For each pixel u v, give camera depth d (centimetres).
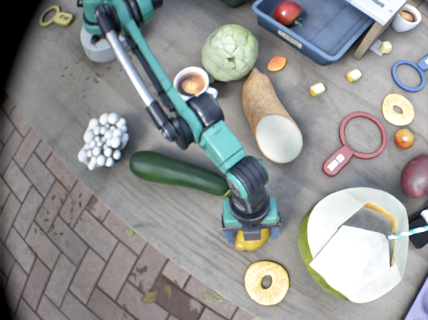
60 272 93.2
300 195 64.2
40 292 85.4
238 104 62.9
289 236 61.5
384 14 63.7
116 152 46.6
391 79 79.1
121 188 49.7
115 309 102.4
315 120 68.9
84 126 47.8
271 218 48.7
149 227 50.9
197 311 118.3
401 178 71.0
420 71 82.3
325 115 70.1
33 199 91.9
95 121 44.5
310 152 66.9
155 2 35.2
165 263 117.5
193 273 52.6
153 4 35.1
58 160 101.5
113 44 29.6
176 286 117.2
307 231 50.8
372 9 62.8
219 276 54.5
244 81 64.3
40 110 42.7
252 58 57.9
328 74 72.6
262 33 68.3
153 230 51.1
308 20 73.6
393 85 78.9
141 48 34.1
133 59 54.6
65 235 98.0
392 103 76.8
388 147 74.4
